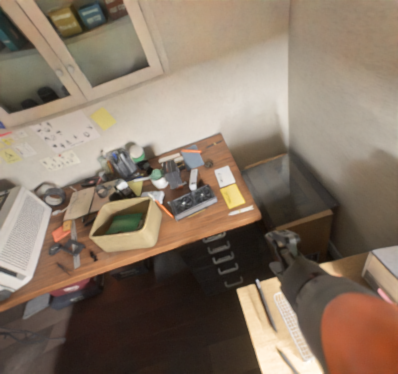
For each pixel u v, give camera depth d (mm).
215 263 1232
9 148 1325
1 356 1767
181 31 1100
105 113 1280
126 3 854
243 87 1323
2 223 1105
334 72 944
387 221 946
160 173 1239
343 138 1018
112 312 1701
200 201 1091
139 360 1464
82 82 985
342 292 281
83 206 1349
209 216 1065
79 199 1402
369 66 791
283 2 1111
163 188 1277
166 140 1454
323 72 1009
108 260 1062
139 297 1715
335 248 1470
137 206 1136
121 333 1591
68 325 1738
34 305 1901
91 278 1781
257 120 1478
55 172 1469
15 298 1075
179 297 1633
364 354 218
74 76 967
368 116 848
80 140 1356
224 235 1080
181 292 1652
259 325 645
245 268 1396
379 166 877
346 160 1049
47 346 1696
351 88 883
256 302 683
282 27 1170
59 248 1176
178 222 1092
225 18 1100
